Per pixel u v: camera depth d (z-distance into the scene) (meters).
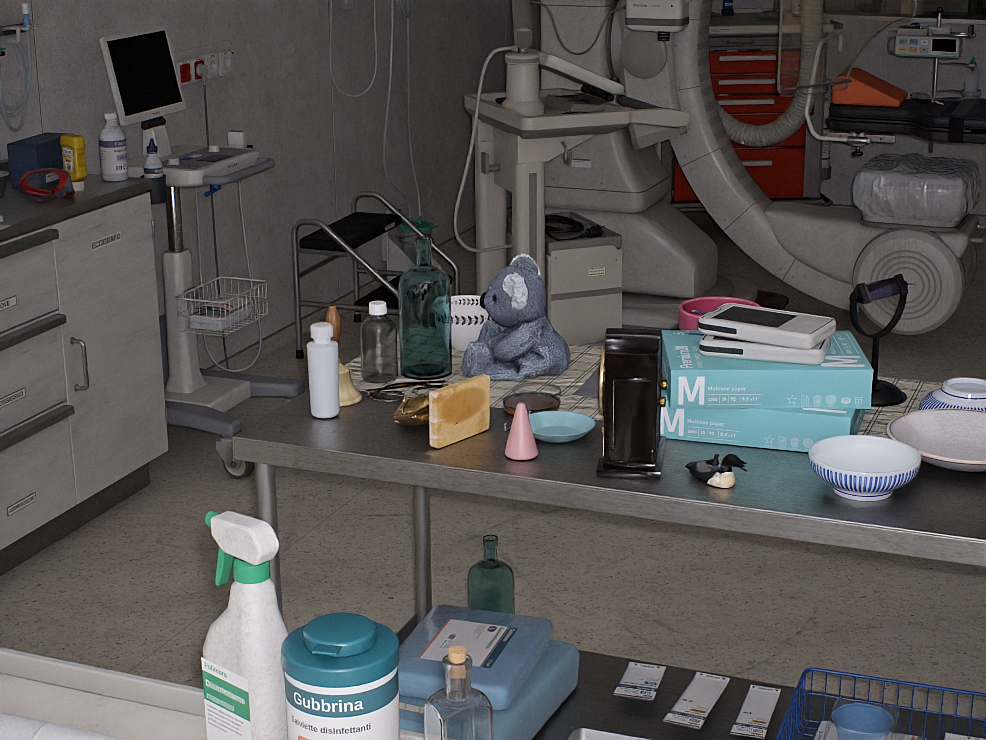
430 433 2.536
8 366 4.121
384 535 4.511
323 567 4.315
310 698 1.530
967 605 4.065
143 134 4.913
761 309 2.627
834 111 5.905
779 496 2.347
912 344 6.157
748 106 7.468
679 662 3.800
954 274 5.806
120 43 4.794
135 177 4.624
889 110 5.825
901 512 2.287
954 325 6.392
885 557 4.342
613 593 4.151
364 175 6.729
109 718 1.758
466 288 6.979
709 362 2.536
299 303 5.993
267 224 6.045
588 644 3.890
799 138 7.536
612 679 3.098
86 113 4.969
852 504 2.316
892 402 2.713
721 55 7.385
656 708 2.993
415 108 7.109
